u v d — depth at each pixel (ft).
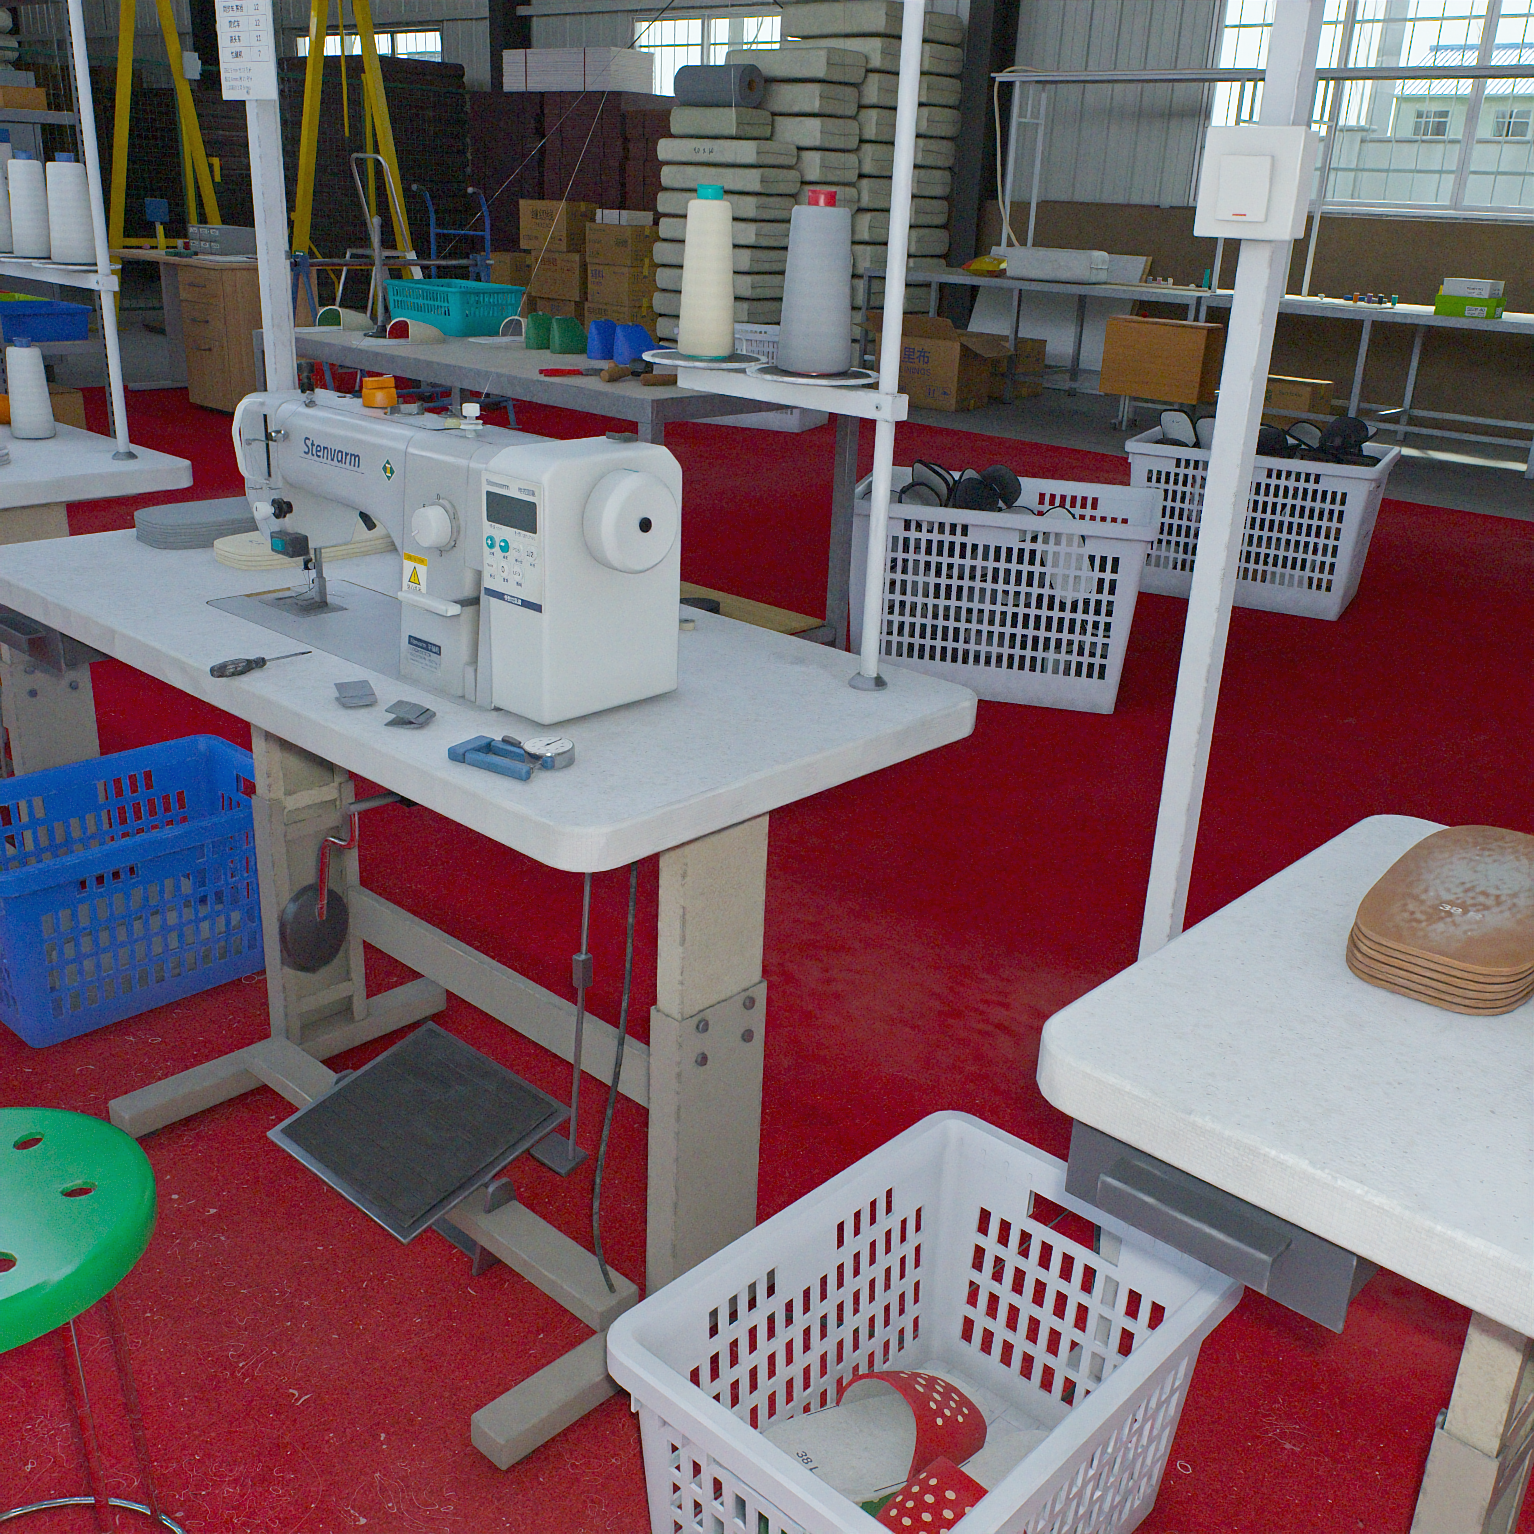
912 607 13.824
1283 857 10.226
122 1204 3.971
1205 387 28.300
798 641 5.597
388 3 50.029
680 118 34.173
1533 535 21.018
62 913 8.117
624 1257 6.148
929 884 9.586
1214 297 28.437
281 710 4.739
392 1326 5.728
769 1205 6.500
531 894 9.210
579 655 4.559
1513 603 17.258
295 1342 5.630
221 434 24.187
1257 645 15.153
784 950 8.674
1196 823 4.891
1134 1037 3.045
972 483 13.102
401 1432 5.251
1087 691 12.890
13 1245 3.806
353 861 7.172
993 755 11.848
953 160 36.312
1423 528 21.164
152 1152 6.667
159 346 35.053
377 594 5.959
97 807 8.325
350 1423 5.280
